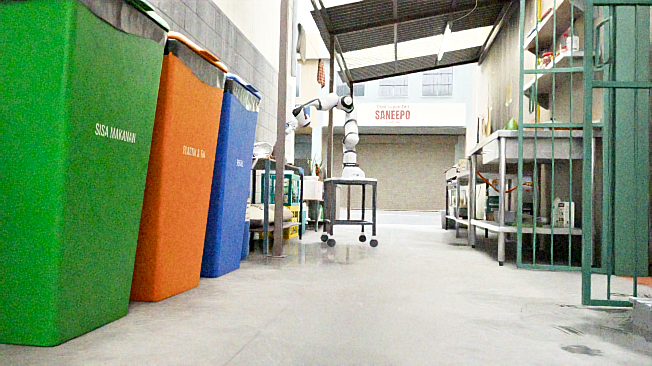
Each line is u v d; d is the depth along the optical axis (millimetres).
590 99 1807
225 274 2361
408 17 5275
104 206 1337
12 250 1185
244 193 2544
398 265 2852
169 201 1725
